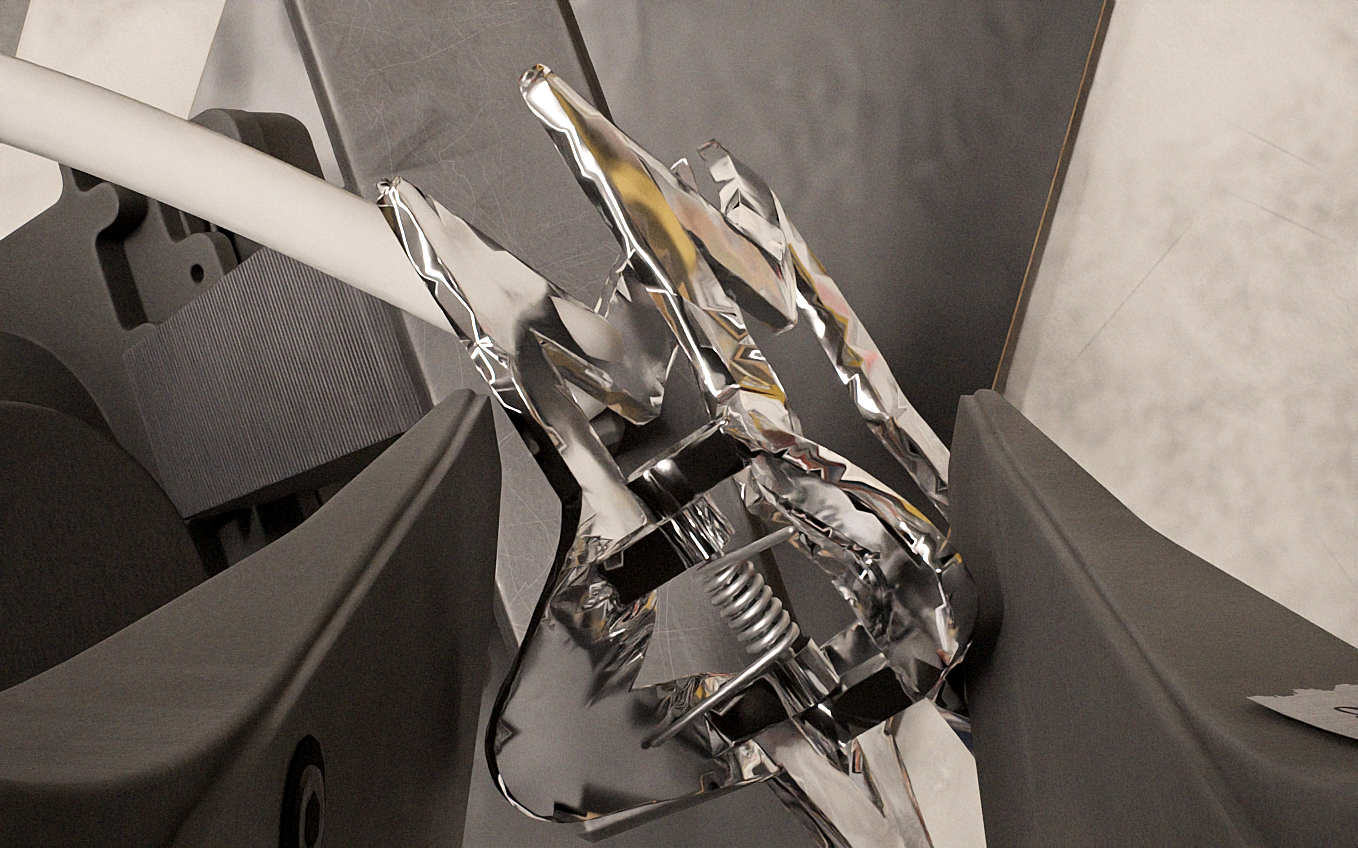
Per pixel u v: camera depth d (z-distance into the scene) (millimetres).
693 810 456
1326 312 461
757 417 141
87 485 165
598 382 167
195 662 95
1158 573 108
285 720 90
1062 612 112
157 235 258
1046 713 118
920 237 457
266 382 228
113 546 167
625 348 175
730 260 161
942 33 458
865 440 456
